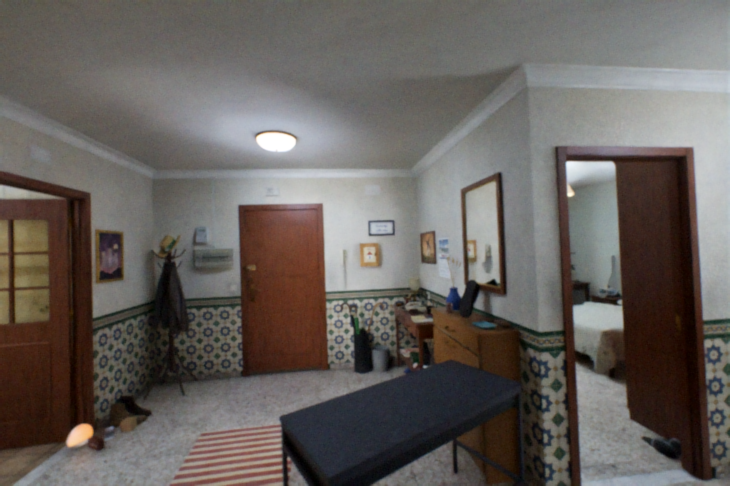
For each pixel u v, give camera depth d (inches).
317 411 59.35
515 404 68.33
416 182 166.26
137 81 72.97
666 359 93.20
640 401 101.42
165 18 53.94
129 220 131.60
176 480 83.24
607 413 109.16
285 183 158.04
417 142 121.92
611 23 58.98
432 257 144.28
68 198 102.57
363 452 46.89
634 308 102.42
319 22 56.14
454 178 117.98
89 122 93.99
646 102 78.35
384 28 58.23
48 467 90.83
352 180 162.19
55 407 102.69
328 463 44.73
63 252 104.21
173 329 132.00
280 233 157.33
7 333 100.72
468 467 84.90
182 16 53.62
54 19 53.31
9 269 101.38
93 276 110.24
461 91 82.94
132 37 58.32
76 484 83.57
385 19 55.96
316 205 159.04
